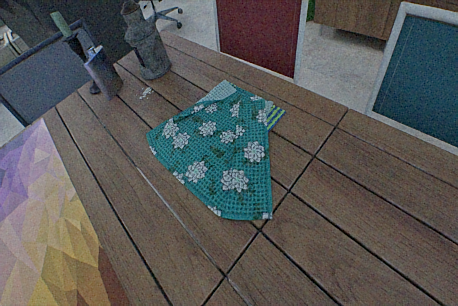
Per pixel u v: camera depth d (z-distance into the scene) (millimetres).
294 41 839
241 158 510
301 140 525
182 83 755
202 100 658
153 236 463
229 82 698
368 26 1724
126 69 900
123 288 415
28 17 1251
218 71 751
